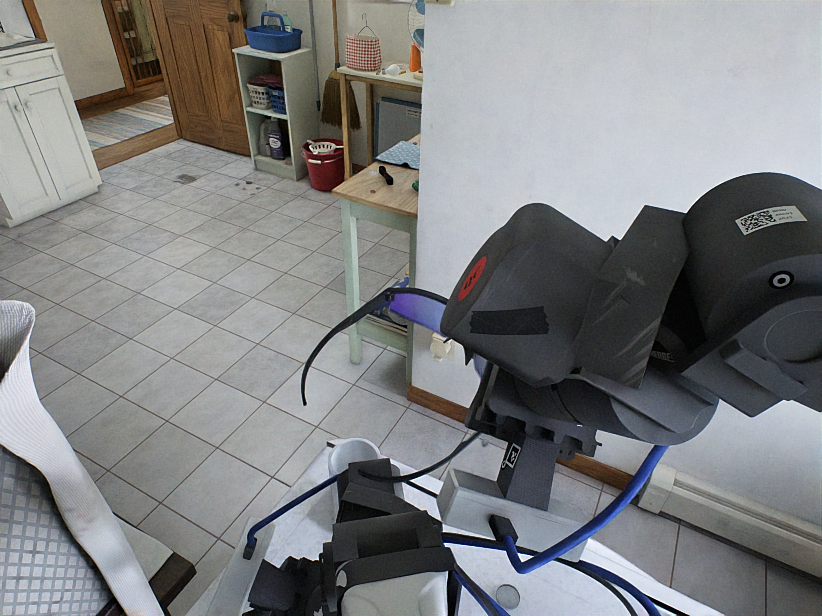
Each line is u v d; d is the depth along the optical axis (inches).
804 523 60.93
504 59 50.02
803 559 61.05
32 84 114.11
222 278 108.59
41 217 126.16
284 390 84.69
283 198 137.72
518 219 8.95
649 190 50.09
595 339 8.45
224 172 149.30
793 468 58.43
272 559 24.86
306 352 91.85
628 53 45.00
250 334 95.15
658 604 26.47
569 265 8.22
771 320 7.02
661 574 63.17
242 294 104.49
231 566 17.33
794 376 7.45
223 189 140.80
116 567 18.92
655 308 7.88
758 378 7.39
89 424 78.23
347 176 135.63
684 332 8.34
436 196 61.65
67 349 90.67
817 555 59.83
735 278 7.18
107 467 72.54
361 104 137.62
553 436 13.05
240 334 95.07
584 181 52.55
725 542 66.62
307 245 119.71
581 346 8.64
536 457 12.57
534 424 12.94
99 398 82.23
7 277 106.63
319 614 17.16
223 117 154.54
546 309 8.63
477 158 56.67
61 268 109.69
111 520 18.60
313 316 99.70
